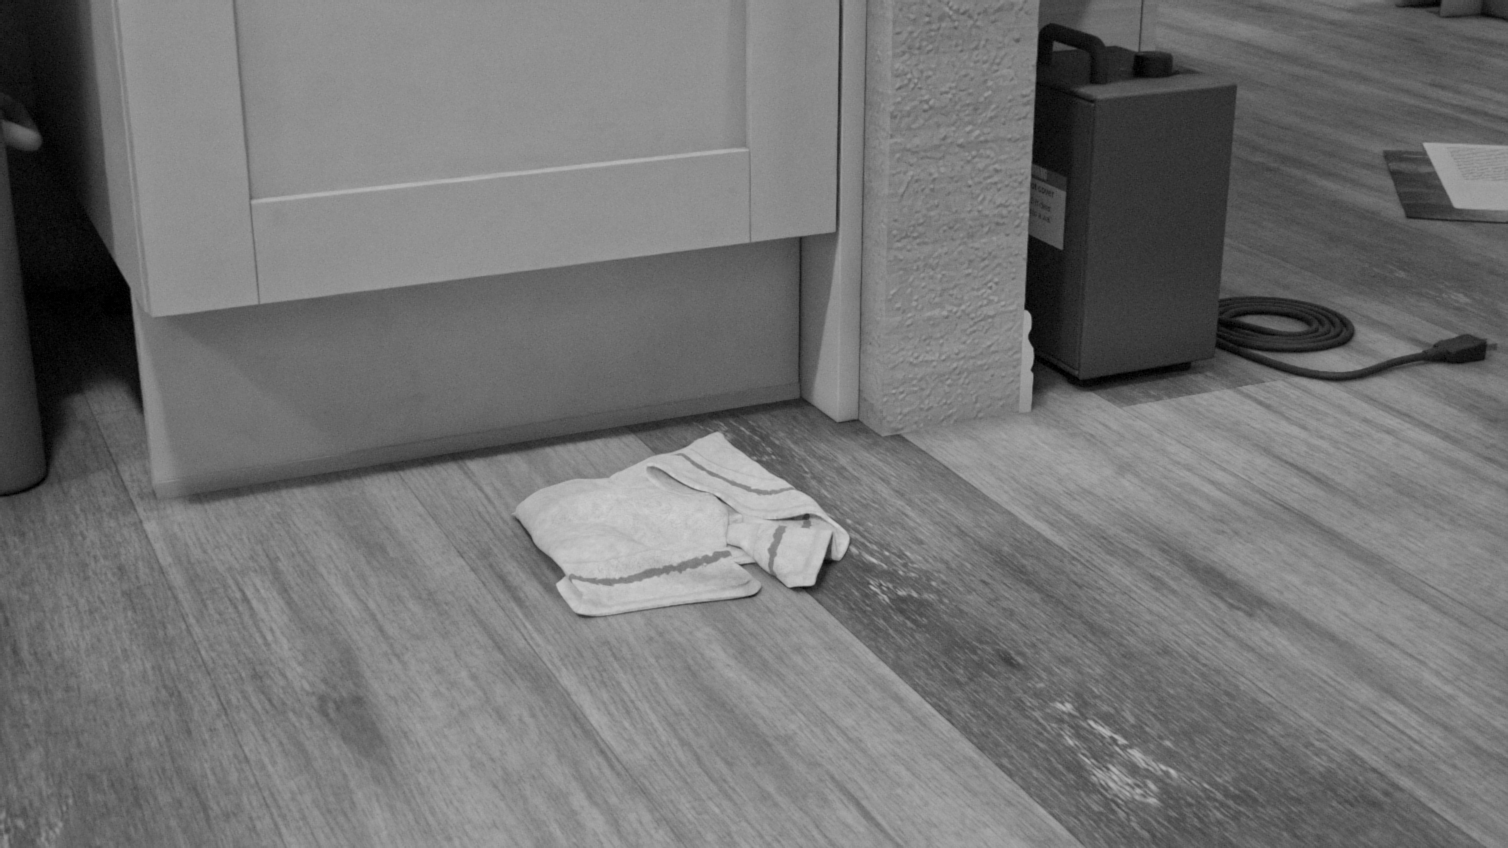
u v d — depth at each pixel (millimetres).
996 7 1504
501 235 1445
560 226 1461
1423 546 1398
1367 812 1088
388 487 1492
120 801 1097
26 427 1470
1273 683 1219
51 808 1090
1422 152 2417
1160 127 1616
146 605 1314
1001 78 1525
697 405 1627
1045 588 1338
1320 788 1110
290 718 1179
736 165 1502
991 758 1139
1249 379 1704
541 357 1560
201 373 1456
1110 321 1658
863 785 1112
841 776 1121
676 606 1313
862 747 1150
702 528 1384
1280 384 1693
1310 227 2127
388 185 1407
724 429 1598
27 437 1472
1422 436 1586
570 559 1330
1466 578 1352
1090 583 1345
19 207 1882
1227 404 1650
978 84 1519
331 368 1494
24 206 1883
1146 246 1648
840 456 1547
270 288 1390
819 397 1633
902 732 1165
